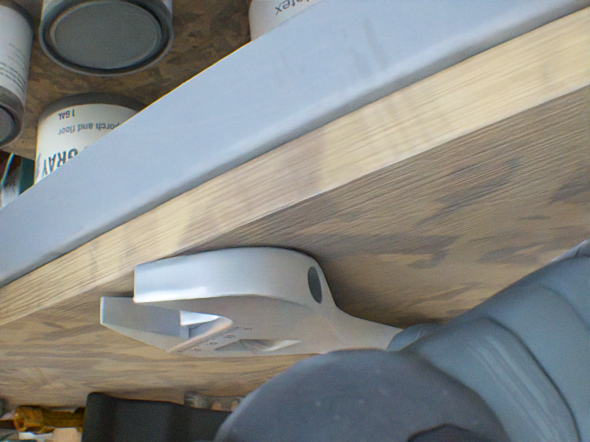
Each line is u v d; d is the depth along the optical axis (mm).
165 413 337
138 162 129
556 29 82
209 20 643
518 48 85
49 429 423
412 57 92
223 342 153
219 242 120
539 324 52
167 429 333
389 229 126
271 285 120
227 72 117
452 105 90
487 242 145
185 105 123
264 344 158
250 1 580
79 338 191
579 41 79
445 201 115
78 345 202
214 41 679
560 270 59
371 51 97
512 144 94
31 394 332
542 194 118
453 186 108
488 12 85
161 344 156
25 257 153
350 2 102
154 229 127
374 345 187
